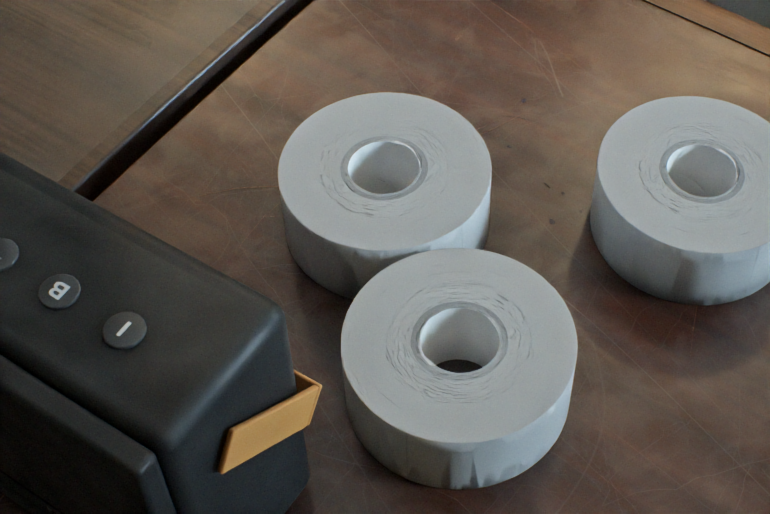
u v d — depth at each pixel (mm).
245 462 462
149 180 639
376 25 703
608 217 581
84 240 454
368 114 609
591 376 564
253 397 443
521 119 658
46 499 490
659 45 690
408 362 525
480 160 590
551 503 527
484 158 591
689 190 619
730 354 569
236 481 462
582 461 538
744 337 574
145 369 421
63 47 693
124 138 650
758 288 588
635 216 568
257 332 430
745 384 559
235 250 610
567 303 588
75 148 647
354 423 543
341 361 571
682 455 538
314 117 609
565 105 663
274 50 693
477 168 587
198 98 686
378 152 604
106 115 660
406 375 521
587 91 669
